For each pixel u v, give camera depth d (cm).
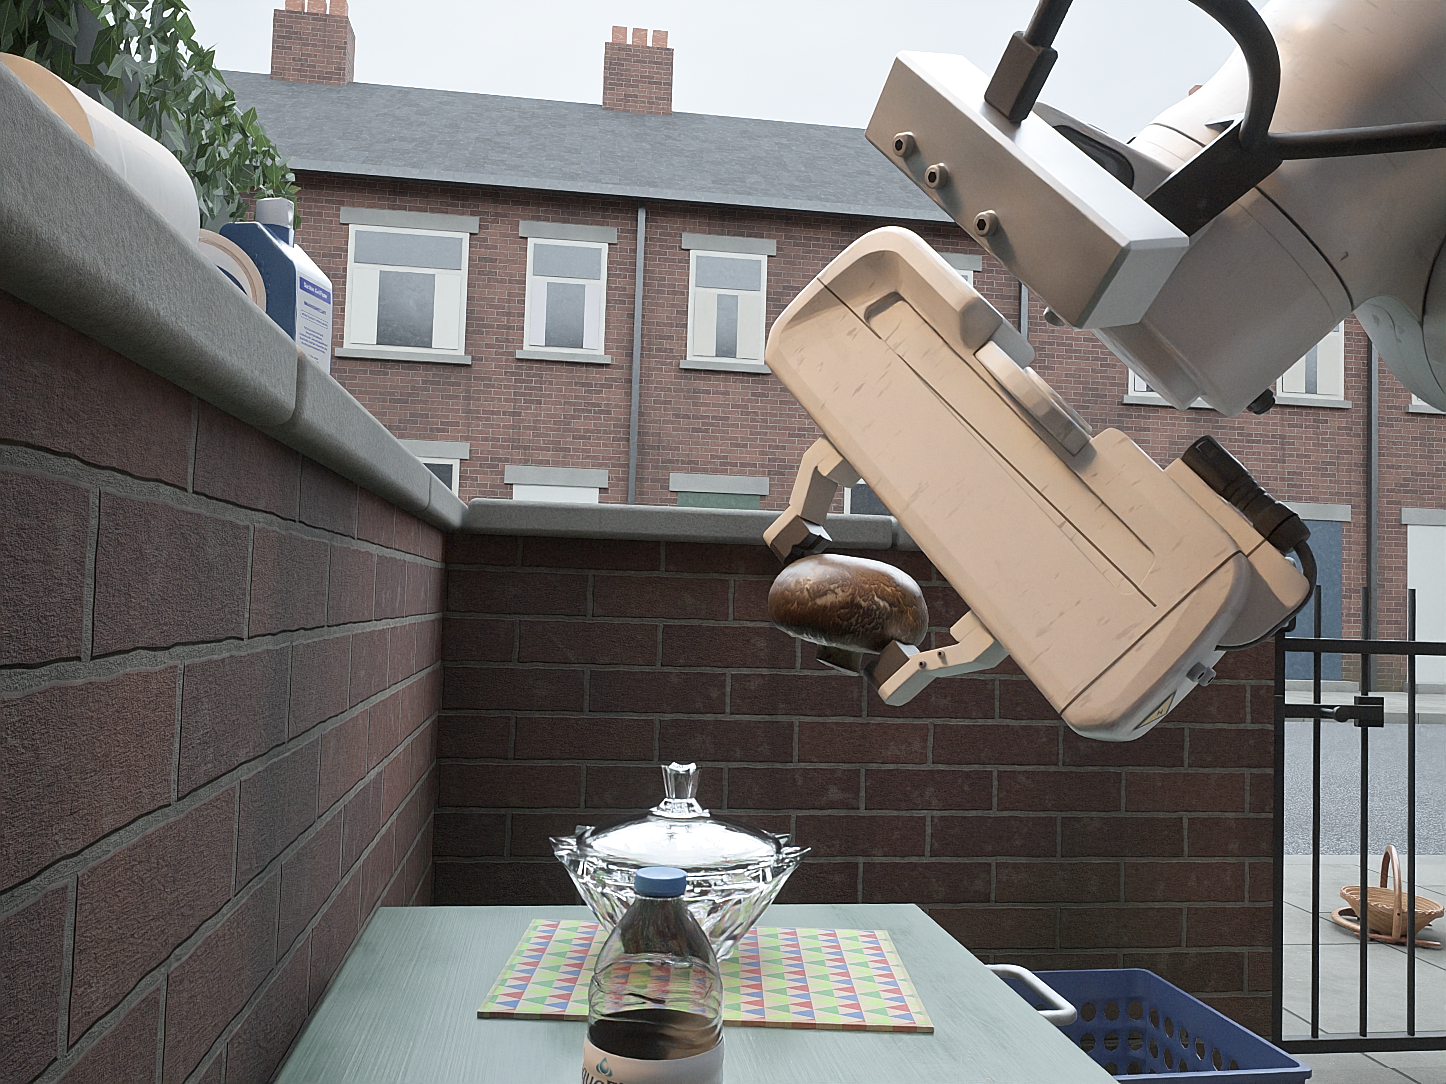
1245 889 191.6
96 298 38.5
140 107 130.7
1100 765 189.0
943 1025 74.6
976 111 27.9
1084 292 26.2
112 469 45.6
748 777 180.6
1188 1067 164.5
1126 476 35.2
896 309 41.3
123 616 47.4
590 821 176.8
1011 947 185.5
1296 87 32.4
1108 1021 175.9
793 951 88.2
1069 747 188.3
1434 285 34.7
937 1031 73.5
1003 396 38.0
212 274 49.4
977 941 184.7
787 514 42.9
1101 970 176.4
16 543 37.9
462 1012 74.2
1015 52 27.5
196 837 58.2
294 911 81.3
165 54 135.2
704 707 180.1
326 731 90.1
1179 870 190.1
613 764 177.7
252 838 69.1
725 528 179.3
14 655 38.0
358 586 101.8
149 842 51.5
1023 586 36.4
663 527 177.9
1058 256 26.6
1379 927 309.2
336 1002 75.2
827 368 42.1
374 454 92.8
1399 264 34.8
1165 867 189.8
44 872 40.9
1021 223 27.2
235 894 65.9
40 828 40.5
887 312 41.4
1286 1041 196.6
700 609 180.7
